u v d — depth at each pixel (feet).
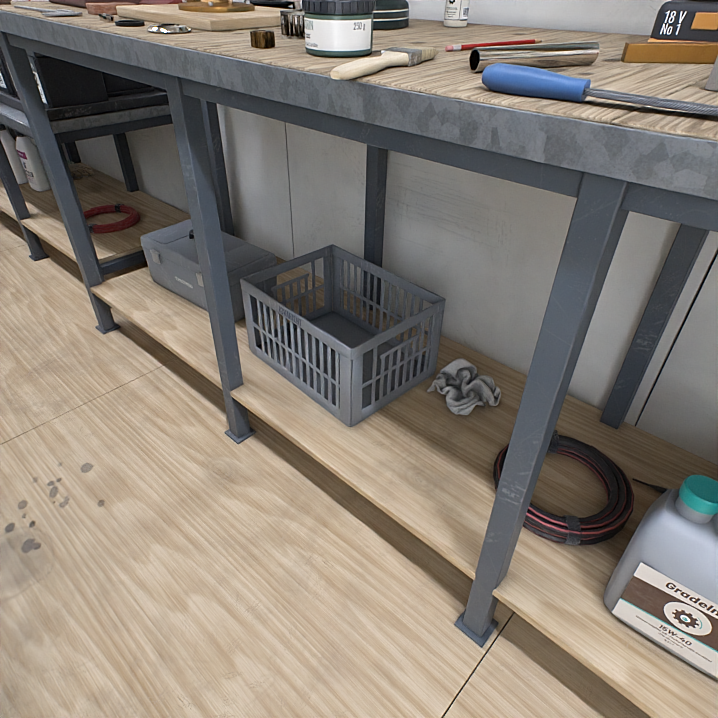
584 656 2.624
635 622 2.664
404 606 3.376
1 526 3.840
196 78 2.557
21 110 5.230
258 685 3.011
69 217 5.058
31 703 2.951
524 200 3.846
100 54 3.075
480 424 3.912
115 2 4.019
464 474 3.527
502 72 1.669
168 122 5.858
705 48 2.117
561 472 3.552
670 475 3.547
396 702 2.950
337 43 2.262
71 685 3.017
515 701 2.964
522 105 1.574
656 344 3.483
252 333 4.430
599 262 1.710
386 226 4.880
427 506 3.316
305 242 5.813
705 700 2.489
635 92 1.714
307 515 3.917
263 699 2.956
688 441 3.799
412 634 3.239
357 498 4.044
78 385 5.096
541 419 2.147
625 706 2.960
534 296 4.130
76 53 3.550
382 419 3.944
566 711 2.933
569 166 1.534
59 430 4.610
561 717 2.910
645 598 2.551
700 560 2.294
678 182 1.370
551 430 2.246
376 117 1.925
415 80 1.894
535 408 2.144
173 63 2.632
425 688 3.006
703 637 2.445
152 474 4.221
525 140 1.589
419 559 3.639
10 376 5.198
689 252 3.063
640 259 3.478
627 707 2.957
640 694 2.499
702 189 1.342
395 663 3.107
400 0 3.196
